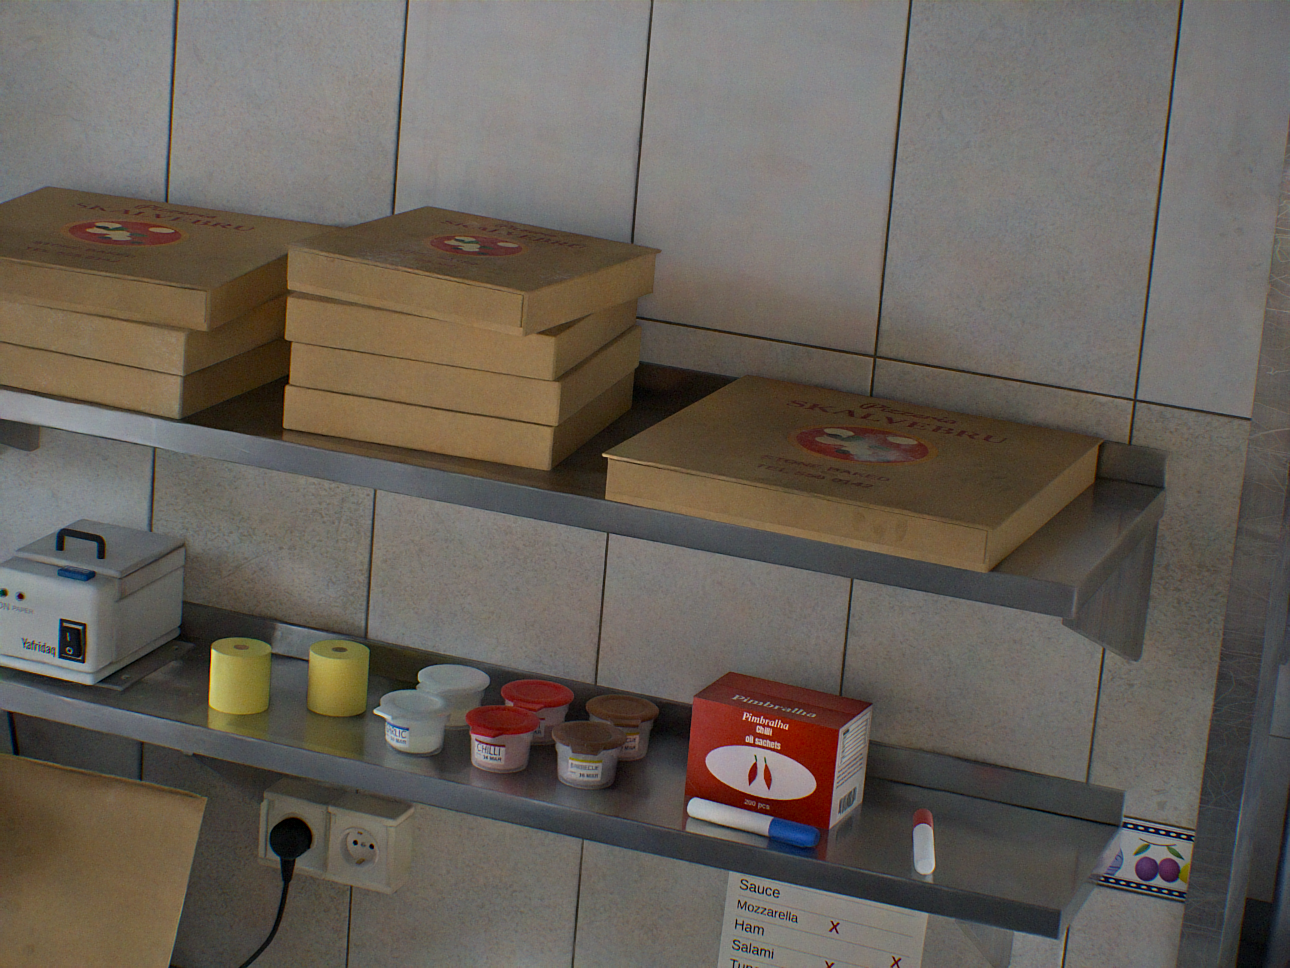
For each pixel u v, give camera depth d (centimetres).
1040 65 317.4
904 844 321.2
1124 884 332.6
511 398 308.6
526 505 304.6
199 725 336.0
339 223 346.2
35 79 354.7
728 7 326.8
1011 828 327.4
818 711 325.2
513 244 321.6
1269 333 315.3
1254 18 309.5
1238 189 313.5
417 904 360.7
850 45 323.4
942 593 292.7
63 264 317.4
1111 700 328.8
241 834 366.4
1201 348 318.1
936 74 321.1
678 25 328.9
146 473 360.5
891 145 324.2
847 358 330.5
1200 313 317.4
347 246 315.1
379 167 343.2
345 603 355.6
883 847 320.0
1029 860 319.7
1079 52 315.9
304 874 358.9
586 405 317.6
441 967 361.5
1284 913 599.7
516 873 355.7
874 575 294.5
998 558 292.9
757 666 341.0
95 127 353.5
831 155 326.5
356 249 314.1
